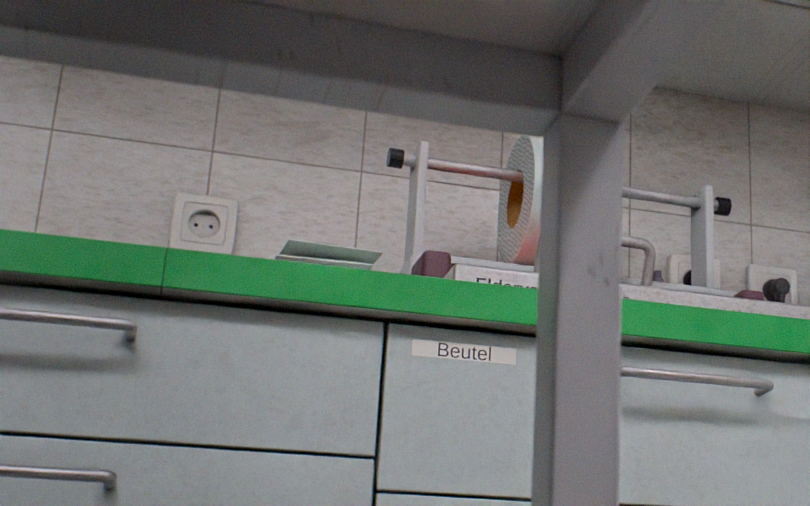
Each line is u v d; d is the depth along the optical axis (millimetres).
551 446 743
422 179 1821
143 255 1248
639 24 709
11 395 1192
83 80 1903
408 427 1309
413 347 1335
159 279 1247
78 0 724
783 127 2305
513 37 801
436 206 2034
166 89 1942
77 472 1158
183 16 742
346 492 1269
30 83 1875
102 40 723
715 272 2153
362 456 1290
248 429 1255
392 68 778
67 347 1221
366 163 2016
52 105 1877
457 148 2076
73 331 1227
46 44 725
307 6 766
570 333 766
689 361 1439
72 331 1226
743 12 2014
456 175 2062
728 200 2010
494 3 764
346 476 1273
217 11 750
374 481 1301
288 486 1252
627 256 2123
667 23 709
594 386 762
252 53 750
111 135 1893
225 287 1266
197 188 1913
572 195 794
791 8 2004
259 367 1276
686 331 1424
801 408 1469
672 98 2244
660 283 1836
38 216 1824
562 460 741
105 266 1233
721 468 1413
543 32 795
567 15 777
